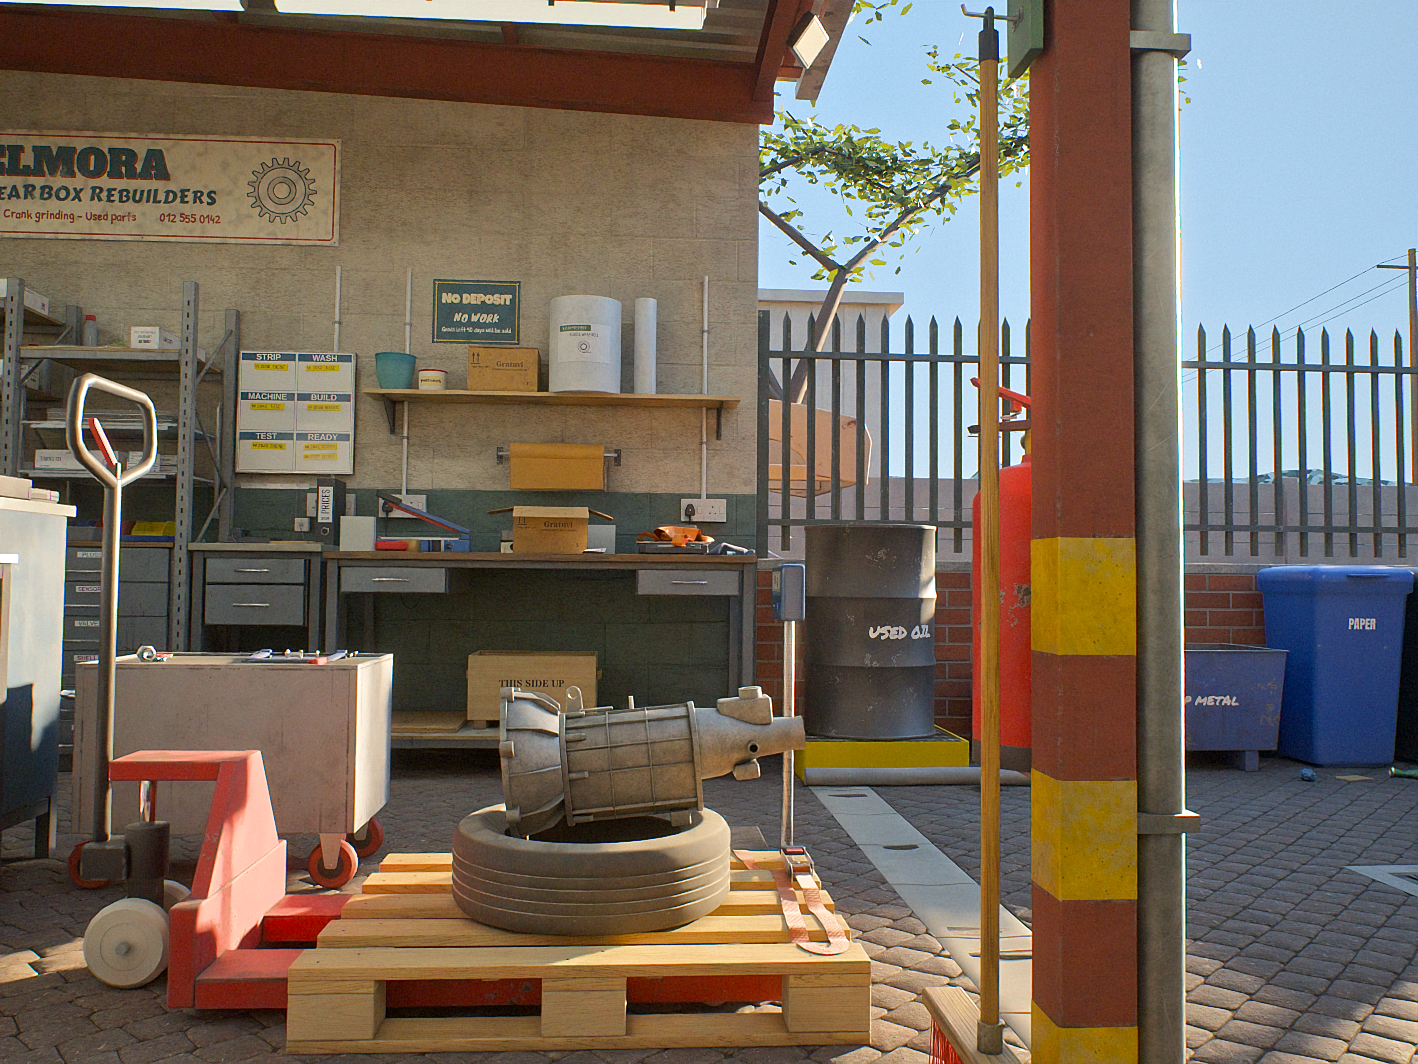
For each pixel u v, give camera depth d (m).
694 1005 2.157
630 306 5.313
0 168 5.122
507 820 2.203
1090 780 1.399
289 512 5.159
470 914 2.177
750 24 5.134
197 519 5.128
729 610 5.198
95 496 5.101
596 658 4.786
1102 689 1.406
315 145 5.228
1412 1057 1.941
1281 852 3.412
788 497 5.422
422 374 5.051
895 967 2.378
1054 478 1.425
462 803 4.038
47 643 3.152
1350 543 5.614
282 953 2.169
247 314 5.185
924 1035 2.024
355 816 2.884
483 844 2.157
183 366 4.619
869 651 4.642
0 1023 2.024
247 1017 2.071
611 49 5.363
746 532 5.304
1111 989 1.389
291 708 2.878
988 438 1.450
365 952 2.002
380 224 5.247
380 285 5.234
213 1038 1.975
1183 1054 1.418
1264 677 4.855
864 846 3.450
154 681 2.857
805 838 3.551
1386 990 2.262
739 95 5.331
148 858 2.256
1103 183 1.435
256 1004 2.035
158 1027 2.018
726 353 5.335
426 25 5.303
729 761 2.331
